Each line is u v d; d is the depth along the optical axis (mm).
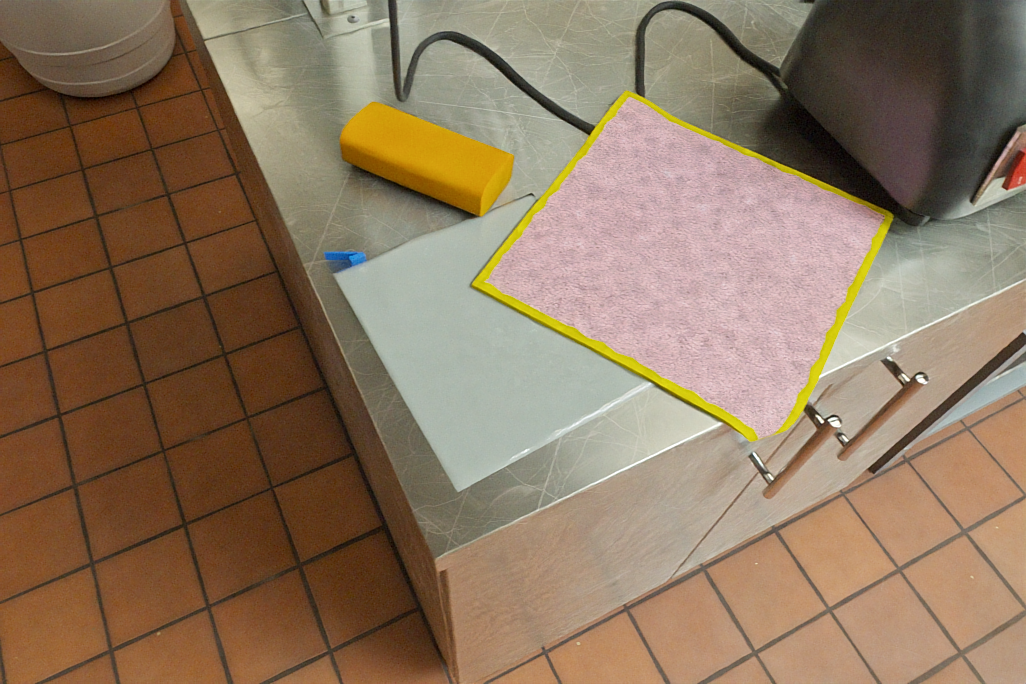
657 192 647
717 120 702
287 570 1359
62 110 1928
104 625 1299
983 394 1466
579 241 615
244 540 1383
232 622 1309
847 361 573
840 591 1379
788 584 1381
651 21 774
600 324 573
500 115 694
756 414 544
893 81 590
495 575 675
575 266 601
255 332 1612
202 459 1460
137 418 1499
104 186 1804
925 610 1367
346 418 1241
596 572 892
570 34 758
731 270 606
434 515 498
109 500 1412
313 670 1275
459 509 501
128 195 1793
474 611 756
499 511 501
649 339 568
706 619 1344
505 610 823
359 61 724
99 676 1257
